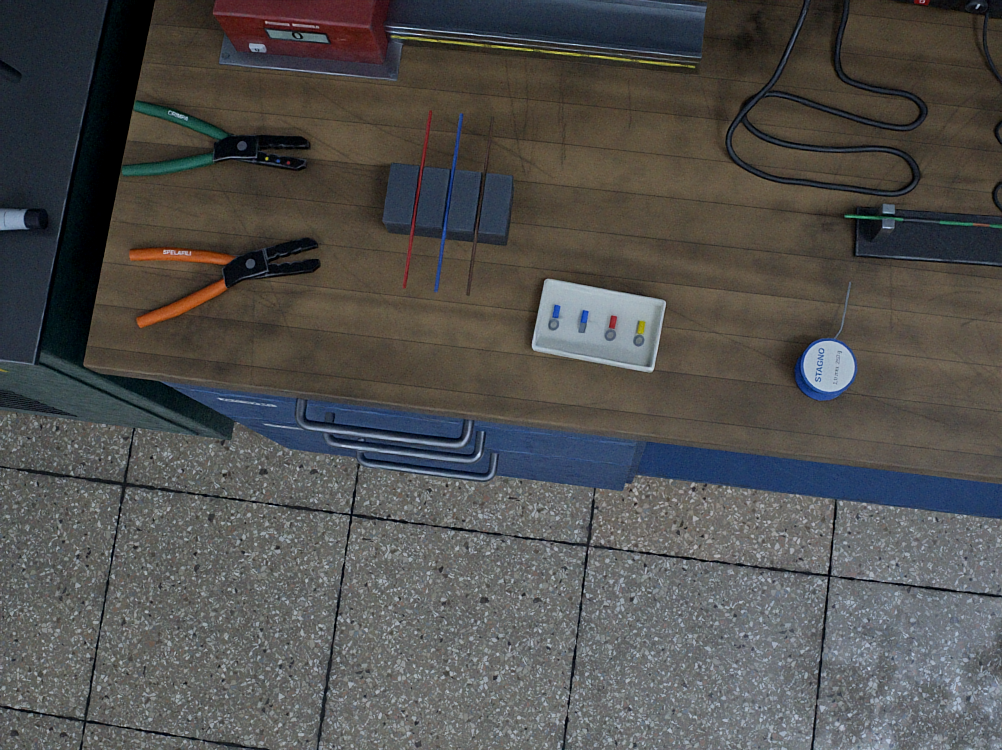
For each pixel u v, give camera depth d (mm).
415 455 1468
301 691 2076
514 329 1242
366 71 1293
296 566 2112
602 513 2101
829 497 1930
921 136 1254
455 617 2084
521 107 1281
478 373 1236
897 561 2062
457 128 1281
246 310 1259
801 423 1211
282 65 1299
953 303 1223
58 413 1966
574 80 1283
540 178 1267
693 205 1254
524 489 2115
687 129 1268
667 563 2081
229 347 1254
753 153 1260
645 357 1227
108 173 1457
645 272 1245
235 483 2142
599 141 1271
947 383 1210
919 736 2011
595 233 1254
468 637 2077
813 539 2075
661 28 1257
